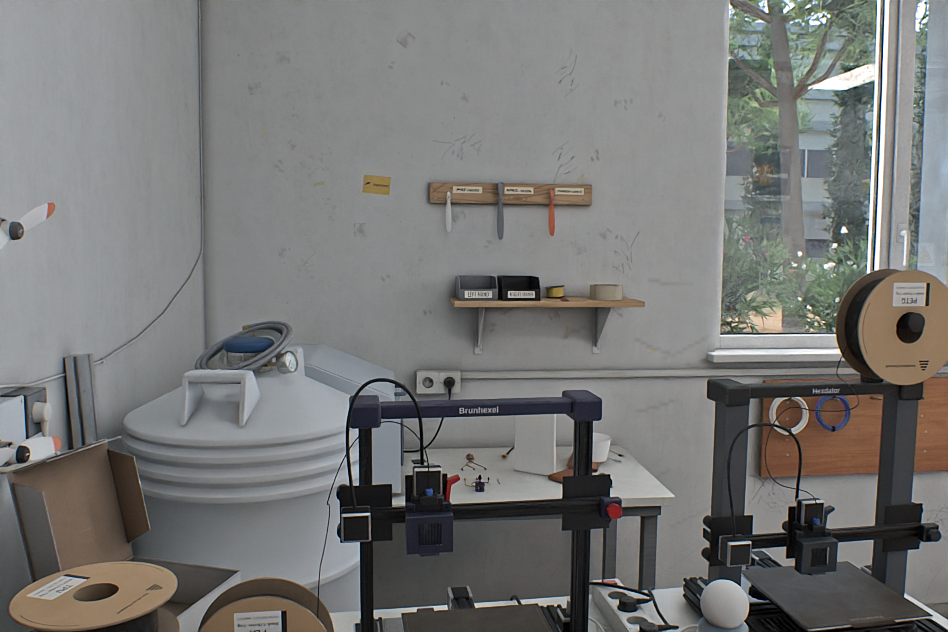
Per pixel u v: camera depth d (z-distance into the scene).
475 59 2.639
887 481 1.446
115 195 1.797
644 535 2.283
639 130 2.717
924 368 1.336
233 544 1.536
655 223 2.753
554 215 2.669
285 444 1.552
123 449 1.845
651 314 2.781
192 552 1.540
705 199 2.763
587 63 2.678
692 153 2.743
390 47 2.607
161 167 2.146
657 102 2.714
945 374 2.920
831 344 2.941
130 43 1.887
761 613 1.407
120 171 1.828
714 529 1.371
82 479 1.294
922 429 2.891
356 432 1.698
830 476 2.909
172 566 1.351
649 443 2.824
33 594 0.976
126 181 1.869
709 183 2.759
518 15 2.640
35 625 0.896
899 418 1.422
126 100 1.864
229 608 1.067
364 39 2.596
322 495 1.616
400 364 2.707
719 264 2.868
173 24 2.245
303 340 2.666
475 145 2.665
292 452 1.554
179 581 1.350
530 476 2.406
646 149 2.726
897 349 1.323
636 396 2.803
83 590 1.002
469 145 2.663
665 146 2.731
